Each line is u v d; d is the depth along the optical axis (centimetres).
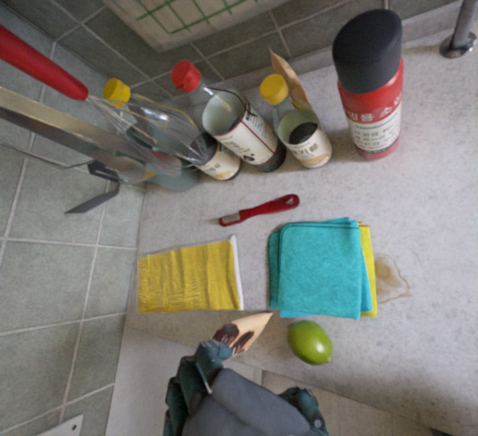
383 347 37.8
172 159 34.7
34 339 48.8
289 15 43.0
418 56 43.6
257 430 15.0
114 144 28.4
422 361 35.4
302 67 52.3
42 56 16.8
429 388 34.6
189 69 30.2
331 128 48.6
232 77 58.7
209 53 52.4
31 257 48.5
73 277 54.7
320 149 41.7
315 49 49.2
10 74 46.7
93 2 44.0
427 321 36.0
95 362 58.5
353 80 26.2
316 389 116.8
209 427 15.8
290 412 15.3
